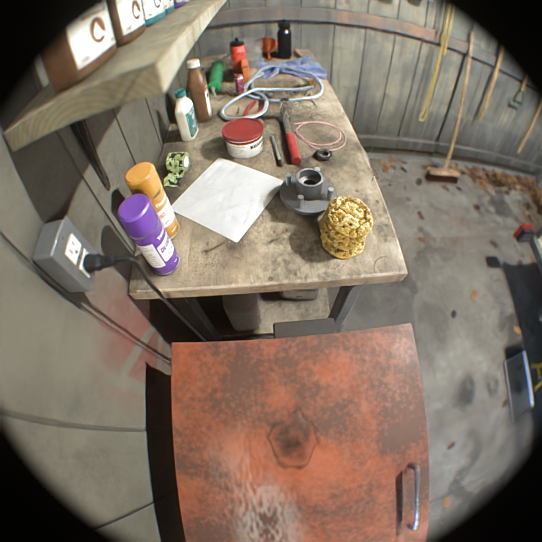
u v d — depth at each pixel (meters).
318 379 0.529
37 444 0.214
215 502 0.405
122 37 0.251
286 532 0.369
